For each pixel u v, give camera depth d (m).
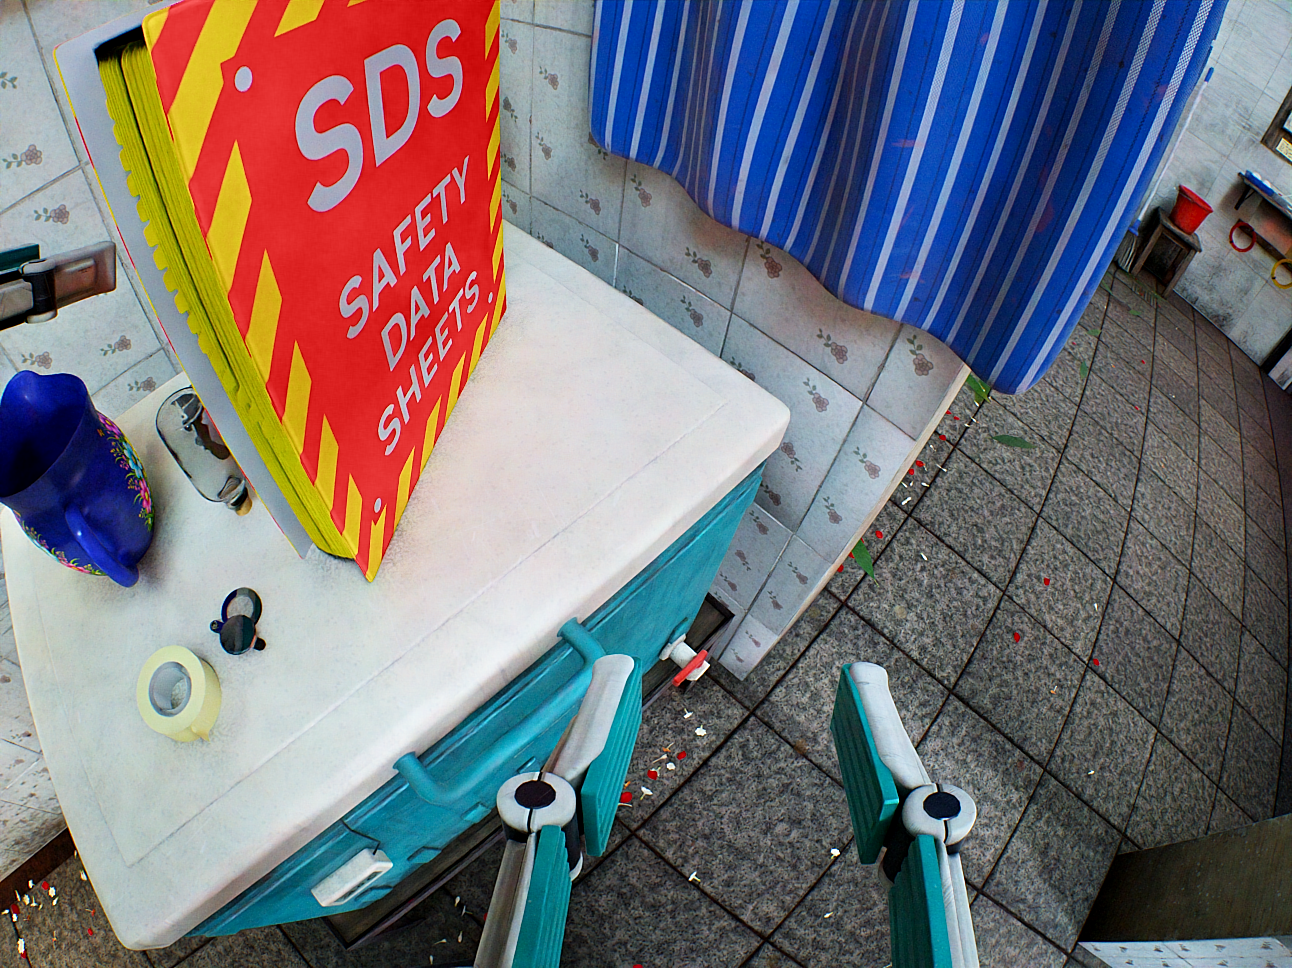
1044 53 0.235
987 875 0.801
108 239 0.368
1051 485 1.407
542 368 0.448
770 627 0.852
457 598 0.331
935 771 0.936
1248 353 2.264
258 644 0.289
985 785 0.915
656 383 0.450
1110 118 0.208
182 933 0.199
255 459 0.266
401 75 0.219
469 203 0.347
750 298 0.547
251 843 0.225
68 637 0.261
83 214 0.332
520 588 0.343
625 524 0.377
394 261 0.275
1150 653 1.098
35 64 0.220
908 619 1.133
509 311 0.485
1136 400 1.723
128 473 0.275
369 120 0.210
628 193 0.575
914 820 0.100
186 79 0.108
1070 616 1.157
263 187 0.161
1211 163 1.938
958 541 1.261
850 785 0.136
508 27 0.533
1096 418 1.612
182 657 0.260
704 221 0.530
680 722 0.977
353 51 0.178
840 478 0.592
